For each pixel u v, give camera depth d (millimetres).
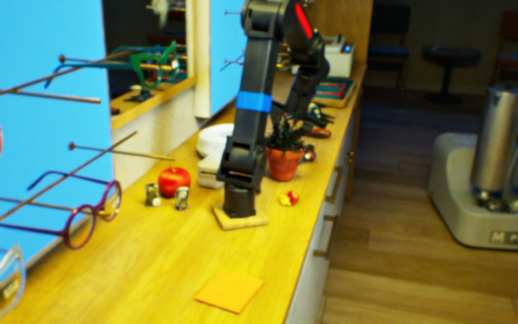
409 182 3127
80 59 758
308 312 1439
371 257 2322
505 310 2008
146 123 1183
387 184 3086
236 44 1623
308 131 1267
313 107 1551
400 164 3401
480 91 5256
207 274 830
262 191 1131
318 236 1469
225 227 960
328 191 1624
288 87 2057
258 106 950
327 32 2558
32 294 770
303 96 1239
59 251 881
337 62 2204
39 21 711
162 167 1239
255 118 953
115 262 855
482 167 2349
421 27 5190
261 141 989
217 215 994
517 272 2258
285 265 862
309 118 1284
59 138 786
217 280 810
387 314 1955
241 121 964
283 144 1136
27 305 746
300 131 1186
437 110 4670
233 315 739
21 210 722
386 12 5108
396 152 3610
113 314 733
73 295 771
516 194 2541
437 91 5356
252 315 741
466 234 2393
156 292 783
